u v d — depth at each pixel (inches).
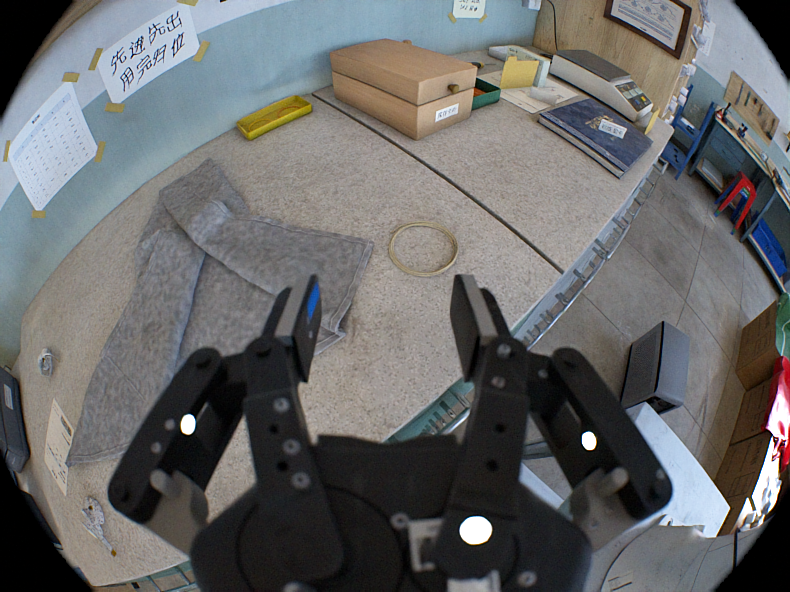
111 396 10.66
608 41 27.98
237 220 16.21
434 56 19.66
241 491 9.68
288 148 20.41
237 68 18.95
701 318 52.31
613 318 52.86
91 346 12.18
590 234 16.66
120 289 14.30
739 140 52.90
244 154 20.33
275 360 3.17
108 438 9.42
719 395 41.92
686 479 10.37
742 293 56.10
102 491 7.86
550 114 22.65
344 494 2.08
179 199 17.28
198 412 2.63
